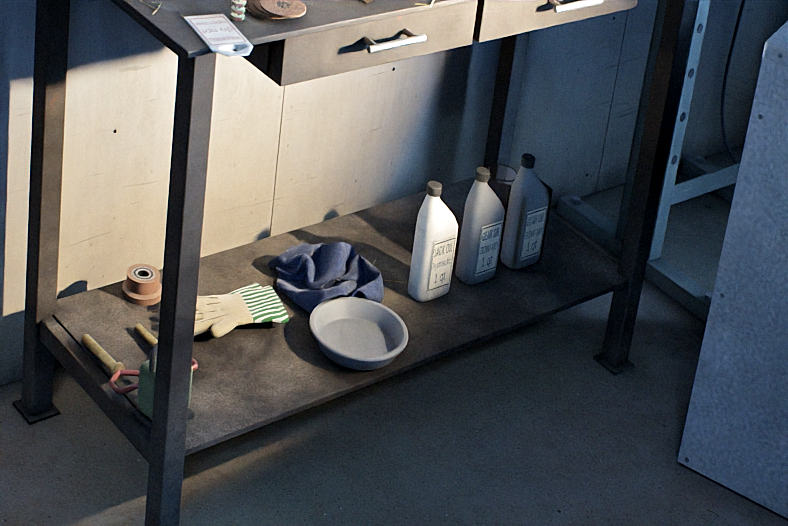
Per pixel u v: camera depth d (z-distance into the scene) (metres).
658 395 3.960
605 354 4.028
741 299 3.545
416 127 4.148
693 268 4.504
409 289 3.701
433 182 3.621
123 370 3.260
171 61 3.547
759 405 3.591
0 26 3.231
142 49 3.484
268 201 3.893
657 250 4.408
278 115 3.815
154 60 3.516
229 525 3.313
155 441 3.093
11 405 3.513
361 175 4.075
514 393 3.865
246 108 3.741
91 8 3.359
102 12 3.381
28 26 3.274
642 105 4.328
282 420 3.629
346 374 3.417
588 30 4.472
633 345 4.127
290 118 3.844
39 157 3.270
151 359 3.107
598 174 4.740
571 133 4.585
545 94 4.446
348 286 3.577
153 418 3.085
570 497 3.575
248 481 3.437
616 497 3.602
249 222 3.876
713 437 3.671
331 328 3.535
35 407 3.479
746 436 3.628
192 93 2.809
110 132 3.506
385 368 3.459
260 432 3.581
